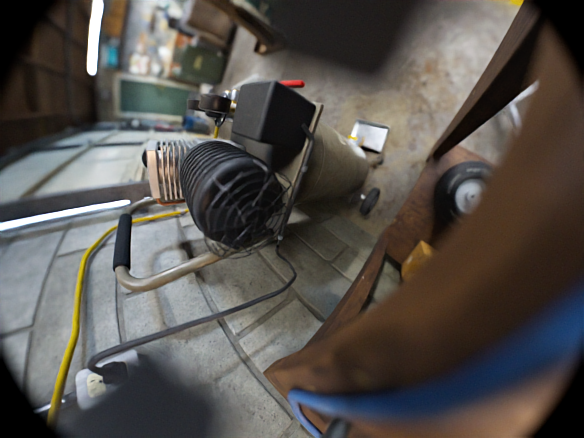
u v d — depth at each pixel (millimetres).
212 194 160
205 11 873
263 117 146
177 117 2953
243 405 137
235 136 357
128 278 136
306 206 901
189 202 174
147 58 1591
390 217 761
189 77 1599
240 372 183
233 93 266
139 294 217
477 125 135
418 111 525
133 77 1637
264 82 132
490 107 88
